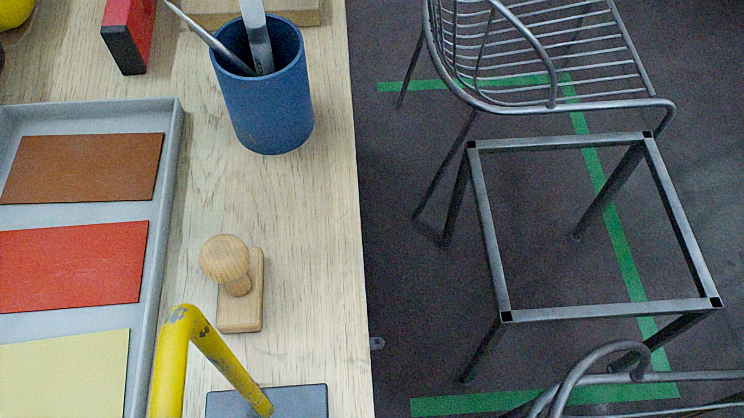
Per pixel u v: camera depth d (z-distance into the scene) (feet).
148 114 1.598
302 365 1.245
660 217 4.773
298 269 1.364
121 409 1.180
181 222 1.430
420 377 4.075
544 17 6.039
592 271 4.513
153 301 1.273
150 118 1.591
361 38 5.861
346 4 6.130
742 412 3.963
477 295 4.402
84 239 1.384
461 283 4.454
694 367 4.123
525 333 4.247
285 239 1.406
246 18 1.304
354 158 1.539
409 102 5.416
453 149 3.847
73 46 1.749
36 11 1.793
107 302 1.301
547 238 4.664
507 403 3.983
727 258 4.578
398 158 5.075
